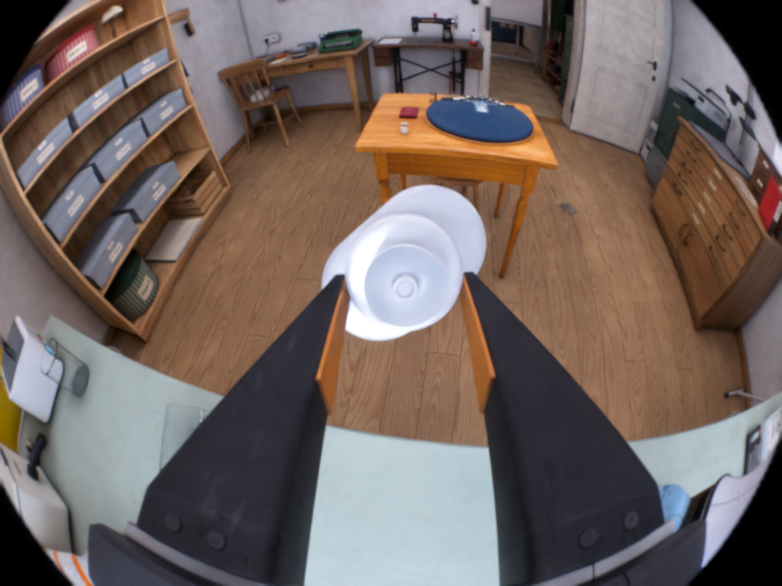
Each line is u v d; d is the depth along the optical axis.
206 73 1.883
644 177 1.973
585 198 1.809
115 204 1.346
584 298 1.378
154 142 1.599
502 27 4.767
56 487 0.220
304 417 0.070
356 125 2.570
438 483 0.274
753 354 0.771
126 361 0.381
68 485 0.234
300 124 2.665
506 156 0.929
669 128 1.398
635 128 2.005
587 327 1.288
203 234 1.911
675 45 1.021
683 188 1.213
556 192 1.853
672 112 1.284
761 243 0.507
